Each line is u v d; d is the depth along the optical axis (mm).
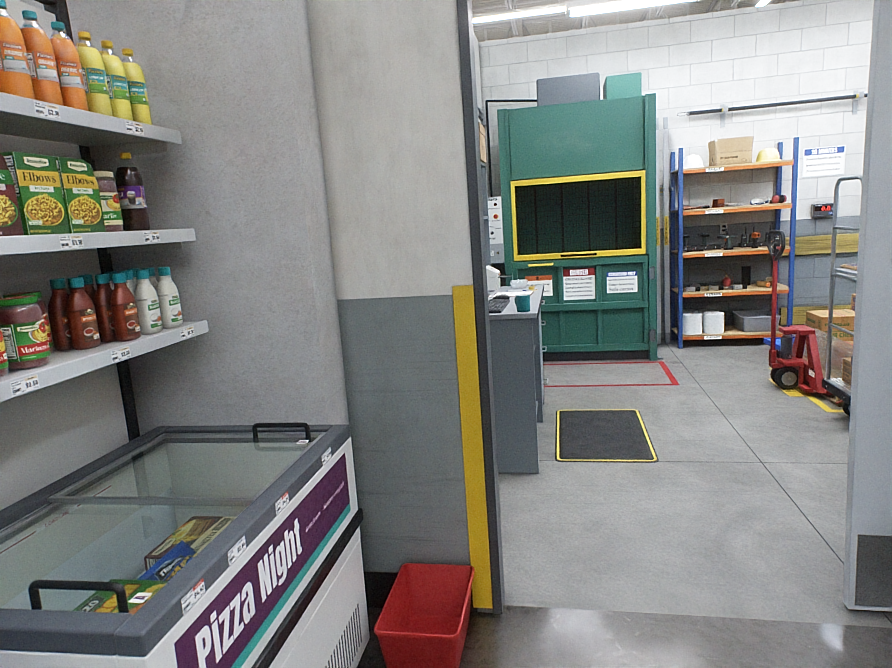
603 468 3599
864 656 2040
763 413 4343
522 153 5910
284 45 1907
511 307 3669
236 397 2161
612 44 6439
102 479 1828
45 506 1635
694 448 3806
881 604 2225
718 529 2858
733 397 4733
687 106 6424
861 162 6250
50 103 1467
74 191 1576
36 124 1586
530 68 6619
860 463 2150
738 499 3130
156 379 2203
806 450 3674
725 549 2693
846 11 6039
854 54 6092
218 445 2080
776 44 6188
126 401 2128
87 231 1614
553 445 4002
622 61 6452
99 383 2028
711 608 2314
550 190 6678
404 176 2117
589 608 2355
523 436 3564
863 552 2203
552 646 2165
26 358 1436
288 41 1916
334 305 2215
